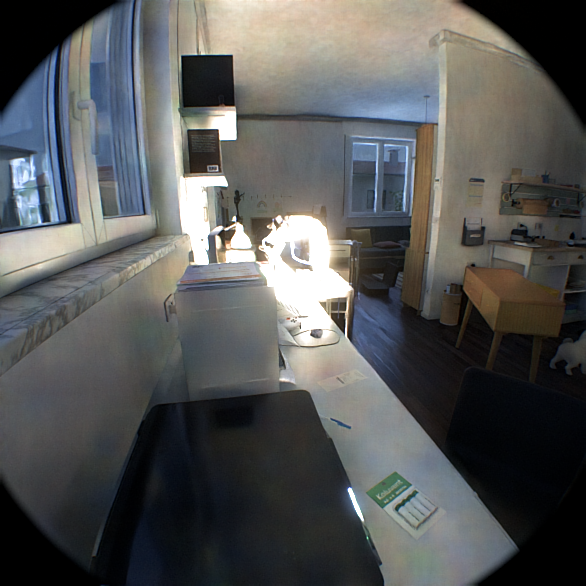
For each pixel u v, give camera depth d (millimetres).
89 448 468
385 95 4399
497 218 3152
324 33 2664
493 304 1739
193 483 396
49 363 390
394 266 4308
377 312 3633
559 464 754
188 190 1724
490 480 854
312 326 1307
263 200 5923
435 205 3080
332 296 2003
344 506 360
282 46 2925
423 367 2377
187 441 475
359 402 795
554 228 3329
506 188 3035
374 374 926
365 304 3935
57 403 397
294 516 349
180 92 1524
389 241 6126
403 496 514
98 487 474
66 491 379
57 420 391
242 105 4849
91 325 526
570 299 3315
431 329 3101
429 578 367
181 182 1512
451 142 2821
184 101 1540
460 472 893
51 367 394
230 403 573
